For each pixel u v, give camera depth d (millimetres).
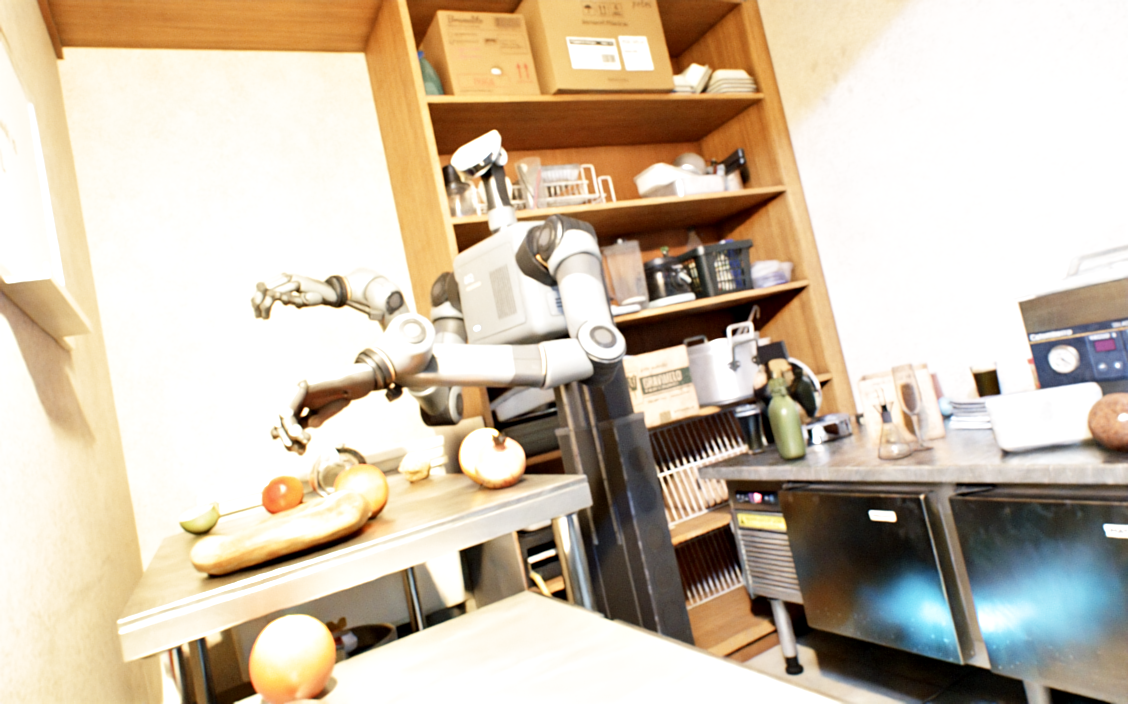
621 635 660
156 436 2192
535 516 920
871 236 2741
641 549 1594
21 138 1224
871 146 2680
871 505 1748
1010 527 1453
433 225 2313
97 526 1383
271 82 2522
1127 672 1305
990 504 1482
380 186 2644
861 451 2009
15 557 774
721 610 2749
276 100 2520
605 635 670
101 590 1297
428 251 2396
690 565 2980
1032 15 2139
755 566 2364
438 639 776
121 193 2253
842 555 1853
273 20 2358
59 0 2028
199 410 2256
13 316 974
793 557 2011
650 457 1666
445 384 1146
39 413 1031
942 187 2465
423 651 748
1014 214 2273
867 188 2723
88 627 1113
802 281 2900
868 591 1798
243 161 2436
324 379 988
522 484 1022
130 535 1926
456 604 2217
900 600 1717
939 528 1633
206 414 2263
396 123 2480
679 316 3027
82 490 1283
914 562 1666
